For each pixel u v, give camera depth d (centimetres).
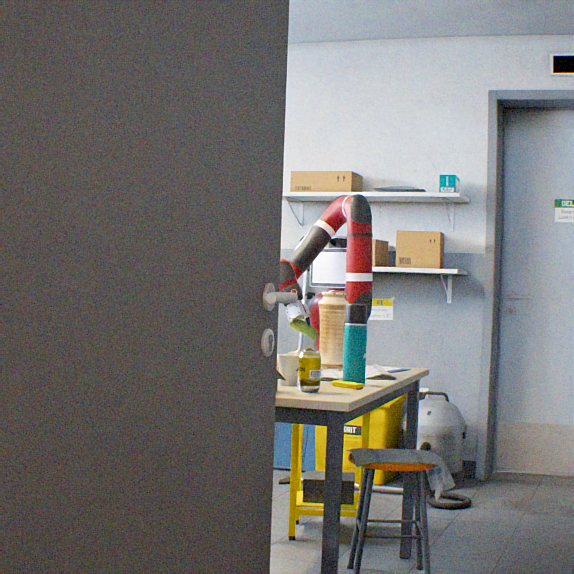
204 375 152.4
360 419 499.4
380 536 320.5
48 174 108.7
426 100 531.0
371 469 322.4
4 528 101.9
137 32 127.0
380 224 540.1
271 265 179.5
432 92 529.8
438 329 527.5
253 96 167.9
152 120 132.5
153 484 136.4
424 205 531.1
